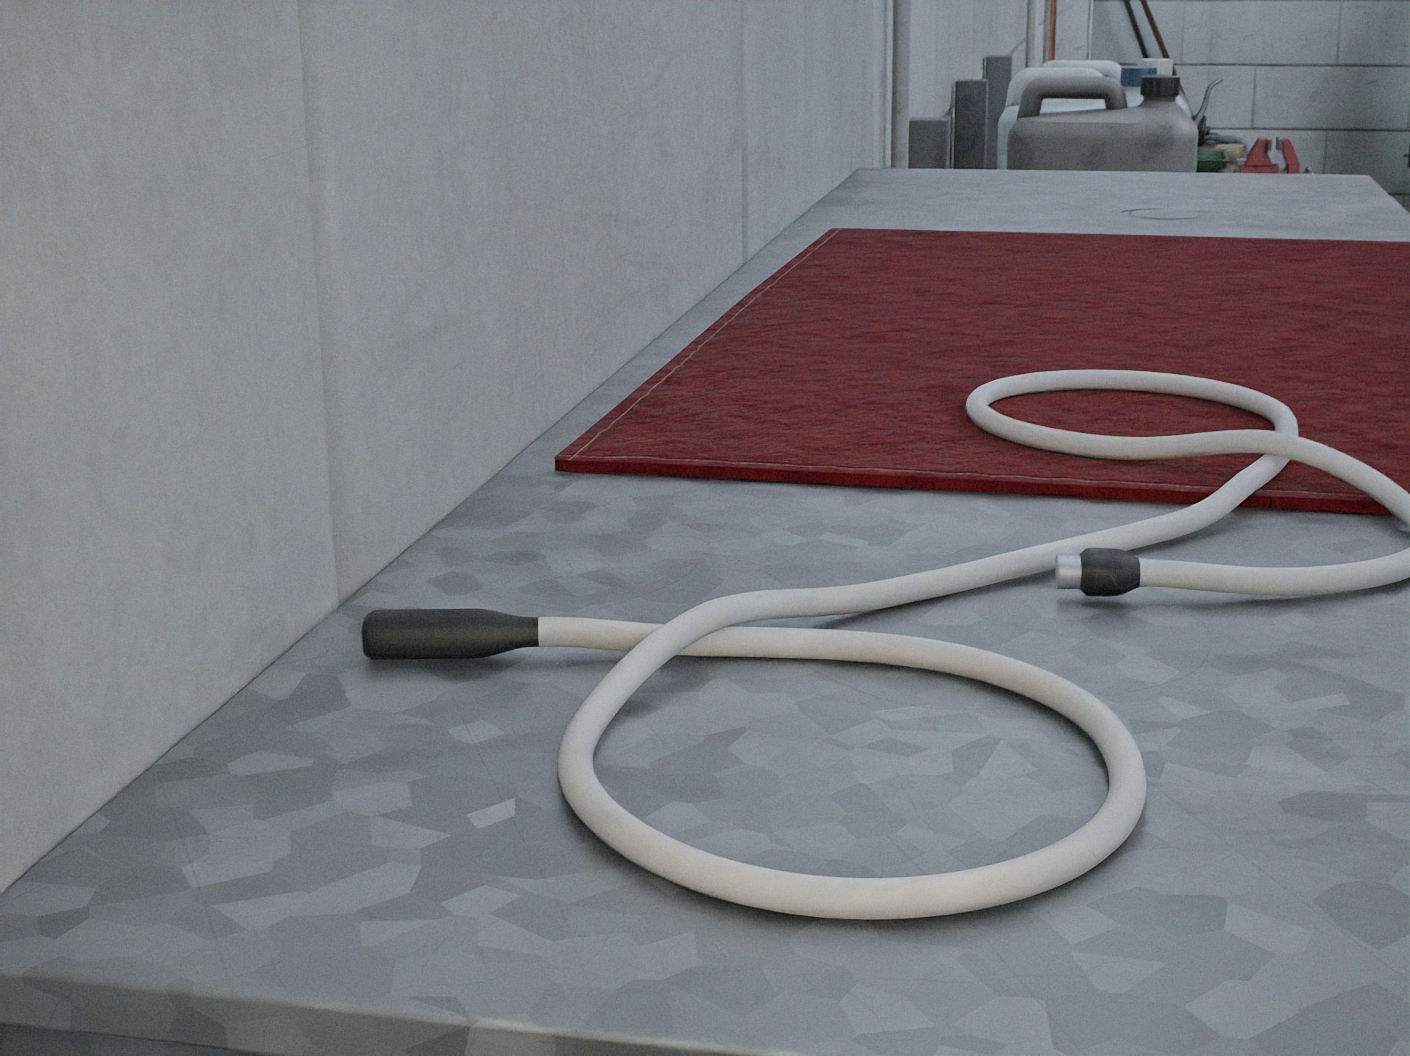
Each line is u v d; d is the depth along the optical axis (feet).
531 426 2.292
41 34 1.202
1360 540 1.870
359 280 1.739
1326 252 3.536
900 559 1.828
